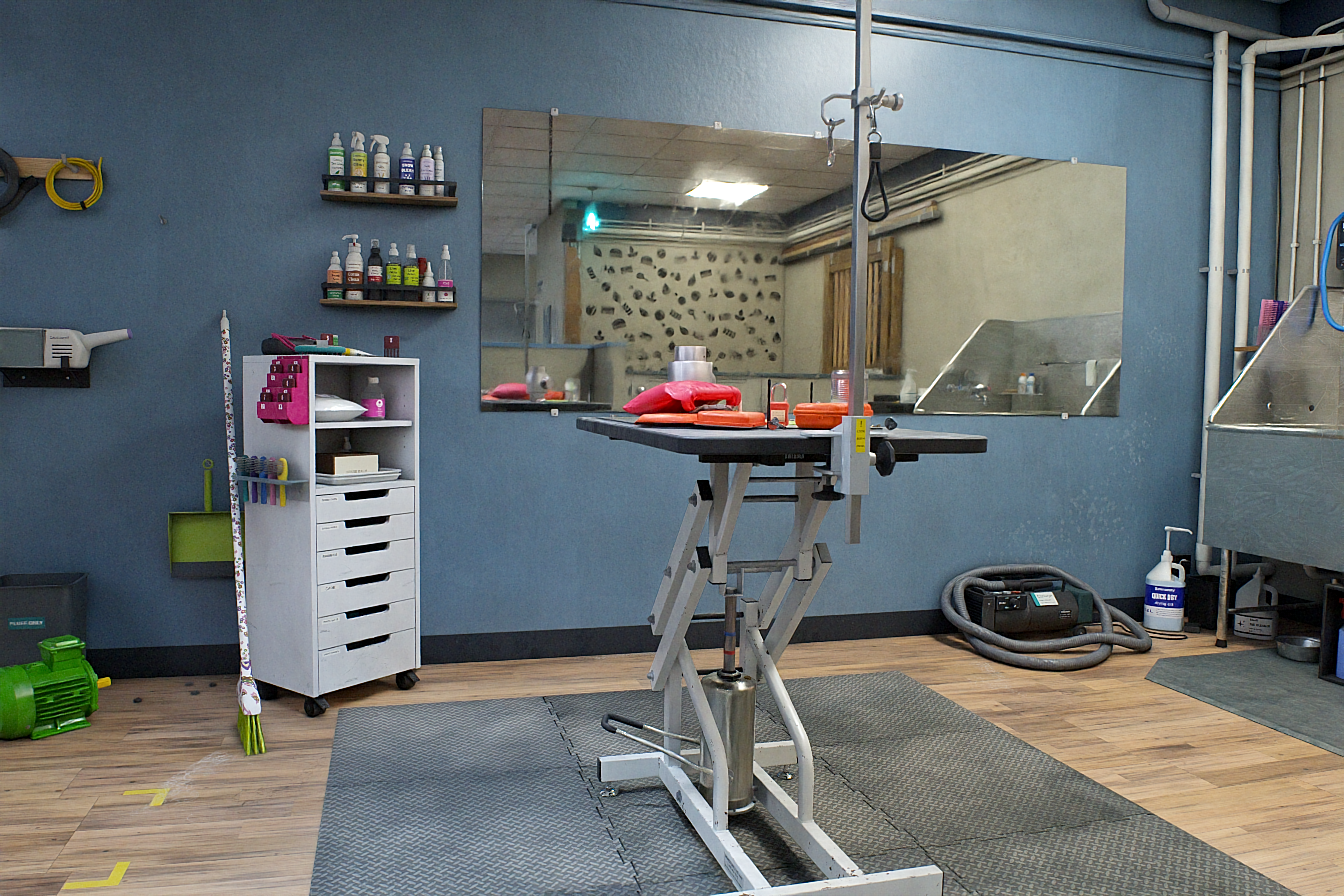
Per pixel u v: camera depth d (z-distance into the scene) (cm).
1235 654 357.1
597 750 258.2
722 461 166.9
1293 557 337.0
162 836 203.9
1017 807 223.9
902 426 381.8
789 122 362.0
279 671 288.3
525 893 183.3
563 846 203.0
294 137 317.6
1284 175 420.0
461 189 332.7
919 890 174.7
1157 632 392.1
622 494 354.2
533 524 346.4
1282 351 381.2
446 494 337.8
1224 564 369.7
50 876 184.7
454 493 338.5
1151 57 399.4
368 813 216.6
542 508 346.9
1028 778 241.1
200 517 314.8
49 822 208.0
